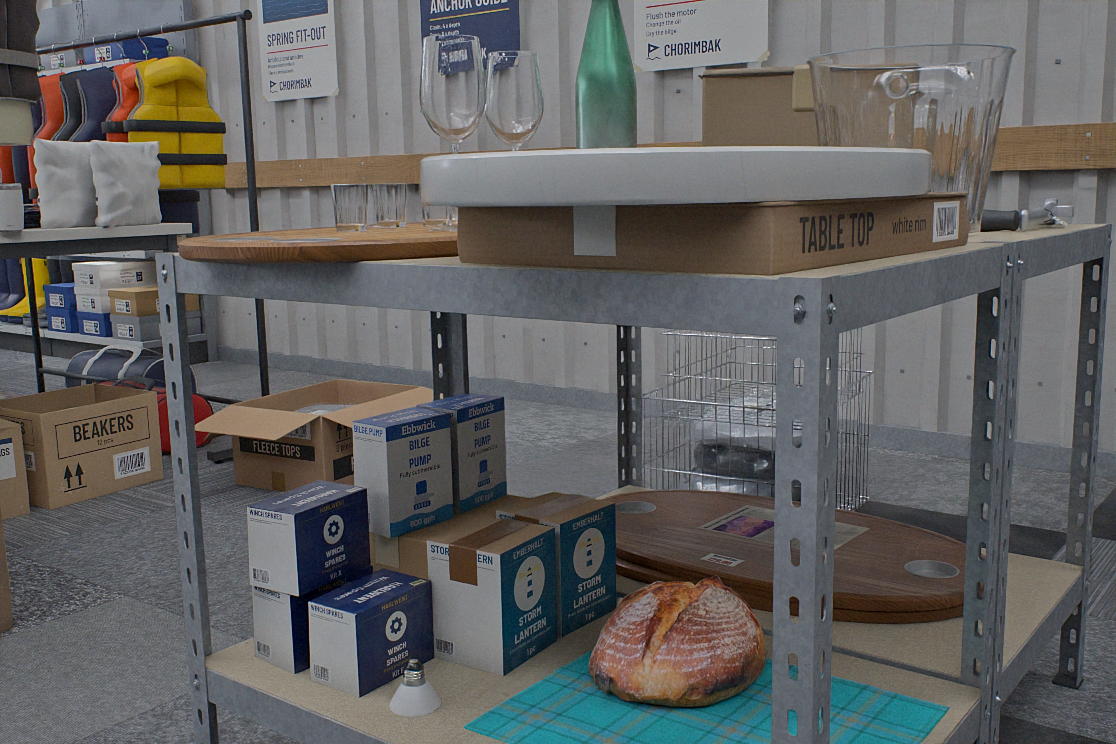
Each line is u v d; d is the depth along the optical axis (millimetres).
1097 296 1716
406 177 4457
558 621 1542
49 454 2907
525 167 878
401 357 4707
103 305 5293
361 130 4654
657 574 1724
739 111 1675
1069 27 2959
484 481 1701
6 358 5655
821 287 855
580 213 1009
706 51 3584
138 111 3468
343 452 3028
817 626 907
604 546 1601
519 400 4283
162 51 5145
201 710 1484
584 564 1567
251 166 3383
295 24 4754
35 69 3237
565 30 3938
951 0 3101
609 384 4023
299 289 1237
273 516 1418
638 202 863
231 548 2578
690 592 1389
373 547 1595
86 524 2788
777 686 931
